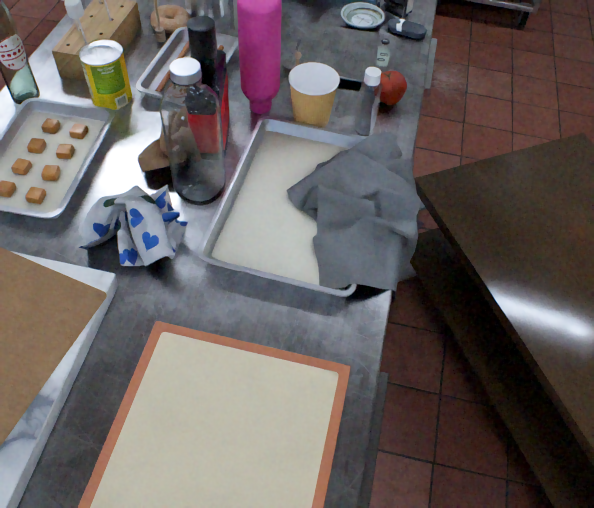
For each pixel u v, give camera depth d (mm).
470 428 1681
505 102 2570
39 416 704
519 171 1684
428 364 1797
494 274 1462
